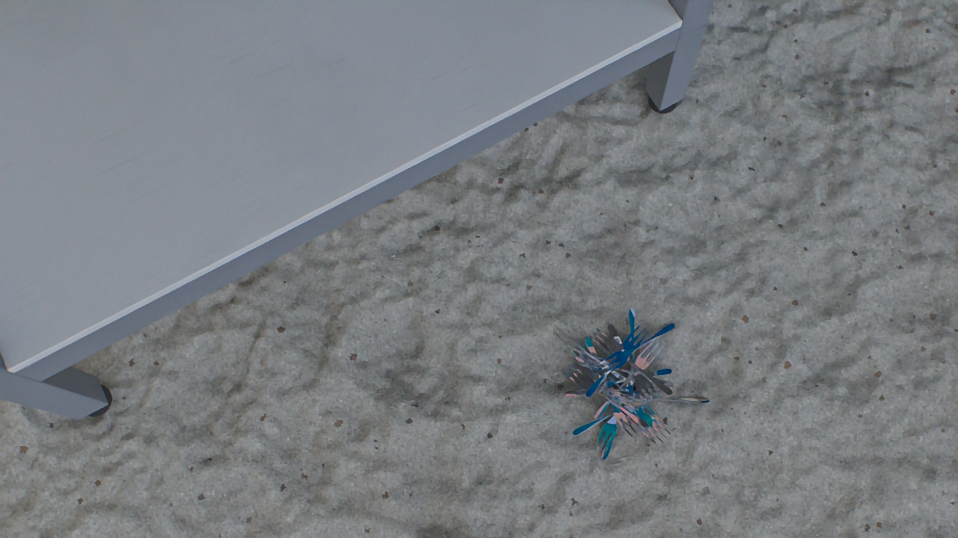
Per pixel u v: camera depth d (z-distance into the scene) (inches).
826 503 42.79
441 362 44.98
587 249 46.58
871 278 45.93
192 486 43.40
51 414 44.48
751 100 48.88
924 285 45.79
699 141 48.23
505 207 47.30
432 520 42.81
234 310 45.88
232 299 46.05
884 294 45.68
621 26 39.55
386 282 46.21
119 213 37.34
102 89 38.99
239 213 37.27
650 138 48.32
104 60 39.39
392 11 39.91
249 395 44.63
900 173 47.56
